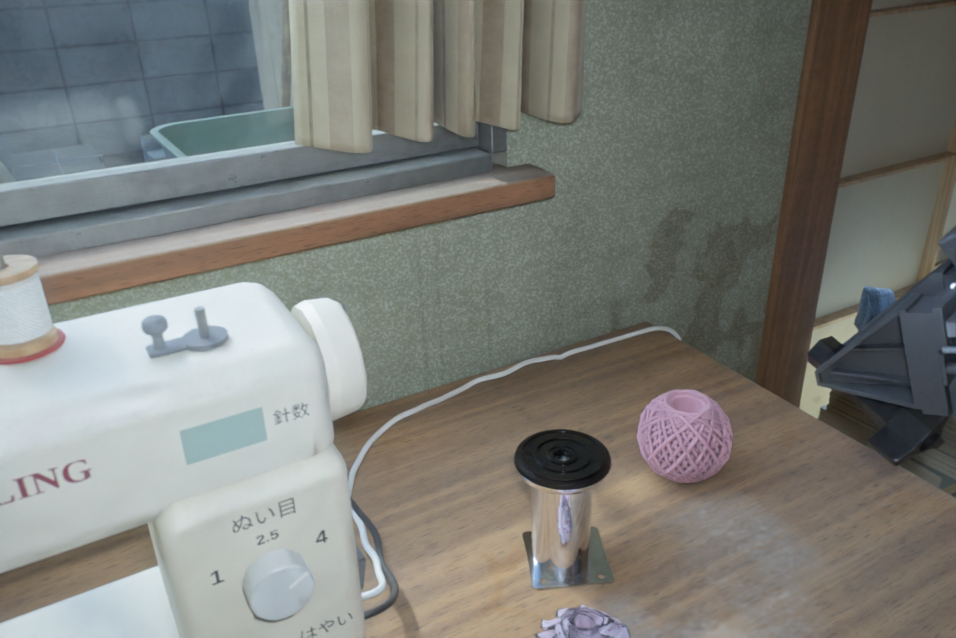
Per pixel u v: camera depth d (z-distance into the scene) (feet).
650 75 3.046
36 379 1.273
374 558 2.156
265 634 1.481
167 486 1.308
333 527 1.467
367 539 2.266
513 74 2.515
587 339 3.402
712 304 3.716
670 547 2.228
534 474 1.985
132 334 1.402
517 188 2.737
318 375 1.381
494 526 2.321
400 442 2.702
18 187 2.220
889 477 2.475
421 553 2.232
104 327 1.429
